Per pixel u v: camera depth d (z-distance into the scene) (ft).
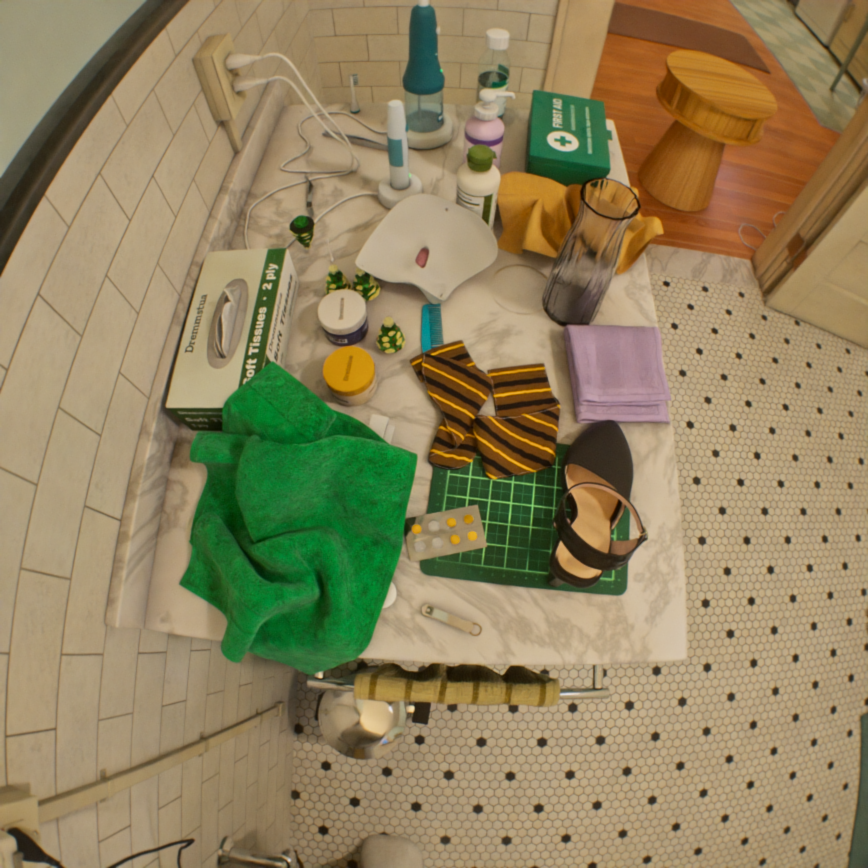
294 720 4.074
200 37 1.741
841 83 8.524
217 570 1.756
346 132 2.681
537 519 1.914
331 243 2.369
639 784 3.914
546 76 3.527
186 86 1.751
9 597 1.097
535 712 4.165
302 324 2.203
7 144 0.947
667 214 6.232
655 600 1.816
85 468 1.477
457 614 1.795
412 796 3.887
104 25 1.161
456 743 4.064
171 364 1.915
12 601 1.108
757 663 4.286
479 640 1.764
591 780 3.940
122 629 1.673
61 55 1.025
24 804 0.878
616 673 4.284
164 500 1.913
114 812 1.427
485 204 2.109
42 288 1.193
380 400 2.080
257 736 3.123
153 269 1.796
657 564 1.865
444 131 2.572
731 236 6.158
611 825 3.781
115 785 1.426
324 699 3.398
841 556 4.651
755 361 5.460
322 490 1.756
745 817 3.735
